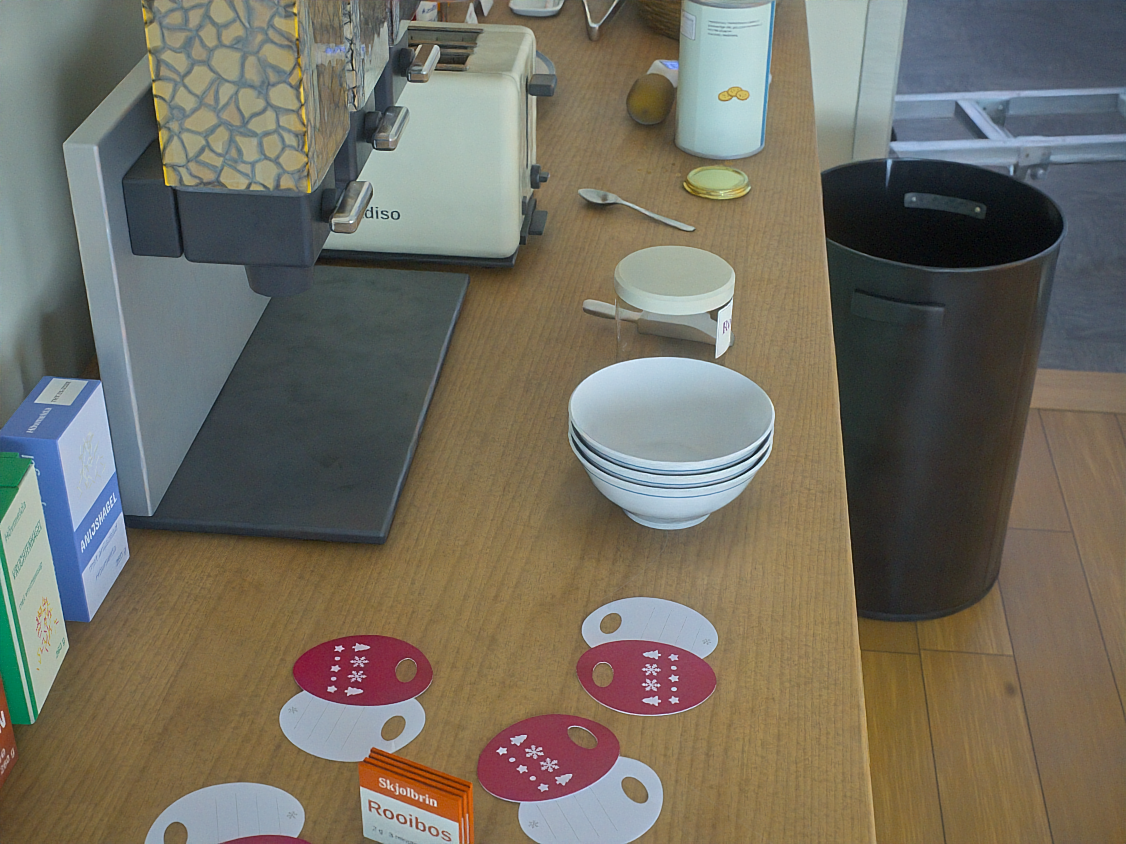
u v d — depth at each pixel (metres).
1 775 0.960
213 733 1.003
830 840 0.934
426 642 1.078
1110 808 2.197
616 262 1.557
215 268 1.278
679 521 1.174
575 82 1.967
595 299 1.493
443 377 1.371
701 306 1.245
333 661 1.059
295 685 1.041
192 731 1.004
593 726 1.010
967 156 3.451
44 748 0.991
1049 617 2.541
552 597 1.120
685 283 1.258
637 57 2.044
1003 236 2.511
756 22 1.698
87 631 1.085
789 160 1.771
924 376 2.294
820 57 2.754
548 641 1.080
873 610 2.519
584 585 1.132
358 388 1.321
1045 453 2.938
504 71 1.455
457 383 1.363
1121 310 3.405
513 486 1.234
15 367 1.162
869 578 2.490
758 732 1.009
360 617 1.100
